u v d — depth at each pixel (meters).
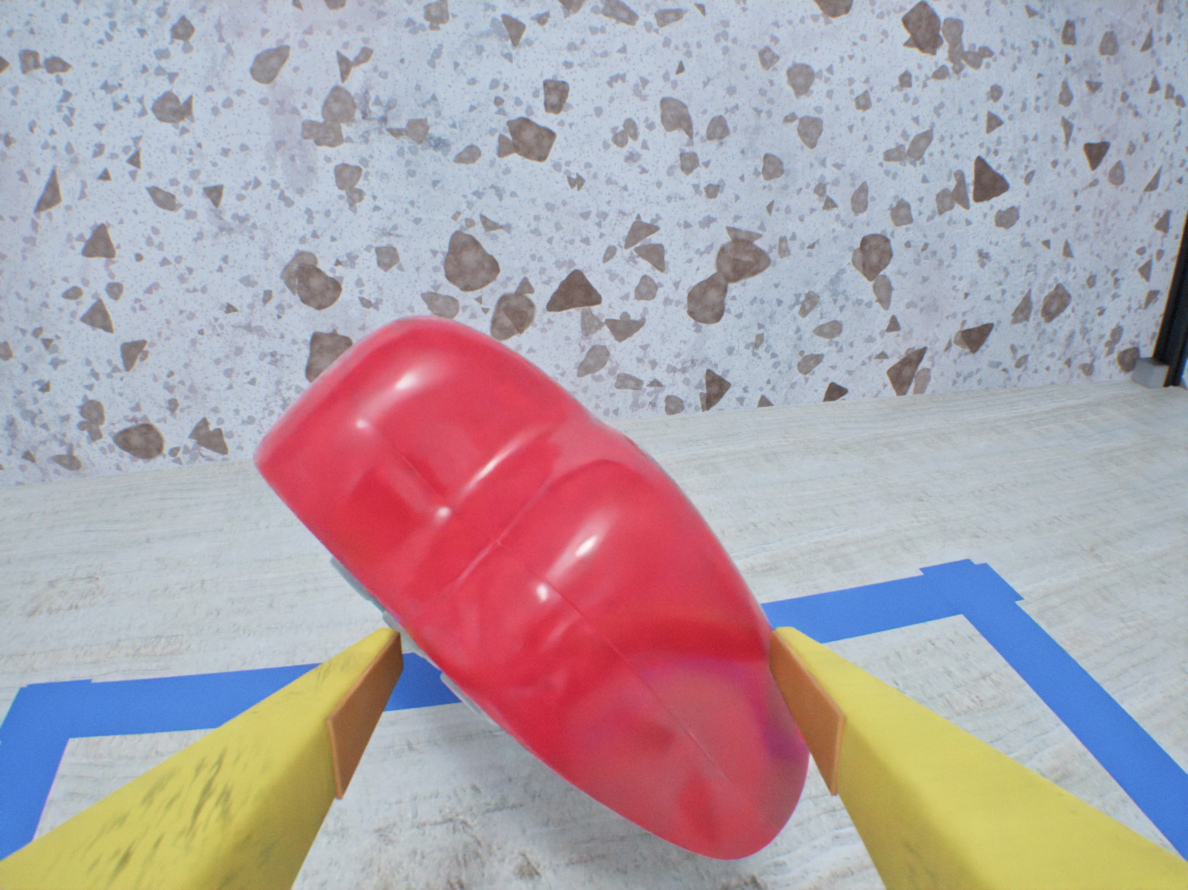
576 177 0.522
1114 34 0.551
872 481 0.533
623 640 0.139
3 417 0.490
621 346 0.592
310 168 0.474
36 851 0.067
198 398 0.528
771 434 0.601
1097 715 0.324
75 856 0.068
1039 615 0.395
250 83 0.437
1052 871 0.068
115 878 0.065
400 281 0.527
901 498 0.512
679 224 0.556
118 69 0.408
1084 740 0.310
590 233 0.544
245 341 0.518
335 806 0.286
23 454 0.507
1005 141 0.580
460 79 0.471
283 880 0.091
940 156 0.575
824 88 0.528
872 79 0.532
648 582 0.140
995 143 0.579
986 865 0.072
